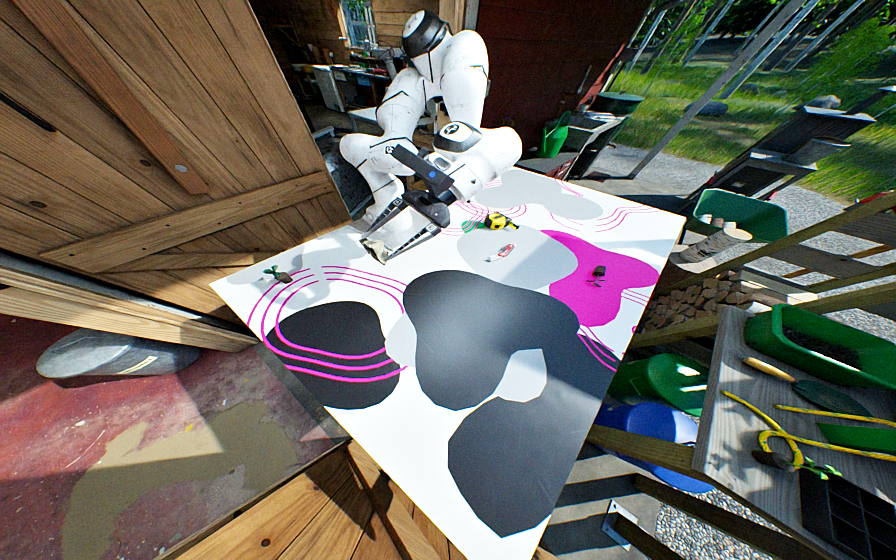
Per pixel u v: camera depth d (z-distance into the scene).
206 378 1.267
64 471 0.992
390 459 0.437
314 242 0.853
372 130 4.309
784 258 1.088
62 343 0.982
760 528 0.660
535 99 1.899
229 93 0.664
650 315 1.520
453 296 0.708
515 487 0.417
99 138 0.561
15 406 1.144
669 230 1.002
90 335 1.006
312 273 0.748
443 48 0.502
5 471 0.985
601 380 0.553
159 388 1.225
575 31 1.639
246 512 0.430
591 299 0.722
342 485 0.657
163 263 0.811
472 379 0.542
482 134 0.416
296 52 5.101
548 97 2.019
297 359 0.558
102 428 1.098
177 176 0.668
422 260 0.811
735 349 0.684
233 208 0.850
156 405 1.171
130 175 0.634
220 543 0.357
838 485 0.470
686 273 1.522
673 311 1.367
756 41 1.991
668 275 1.600
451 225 0.961
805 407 0.581
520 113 1.876
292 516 0.468
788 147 2.096
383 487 0.704
